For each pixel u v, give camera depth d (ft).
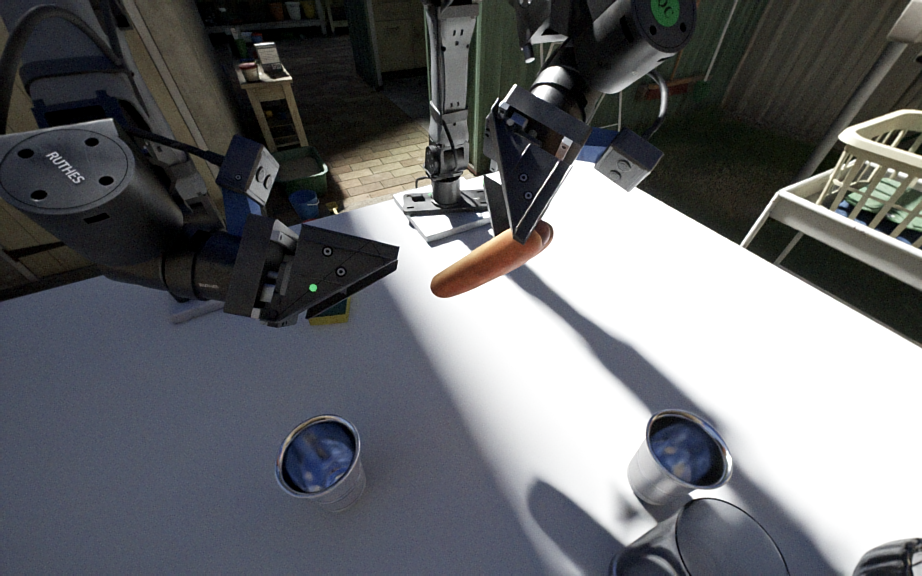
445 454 1.379
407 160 8.893
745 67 10.390
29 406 1.500
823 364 1.690
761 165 8.864
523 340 1.772
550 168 0.895
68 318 1.842
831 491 1.300
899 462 1.375
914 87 7.802
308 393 1.556
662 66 8.969
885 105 8.280
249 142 0.907
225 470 1.330
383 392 1.563
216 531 1.194
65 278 5.754
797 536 1.201
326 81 13.574
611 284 2.064
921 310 5.325
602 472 1.338
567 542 1.183
